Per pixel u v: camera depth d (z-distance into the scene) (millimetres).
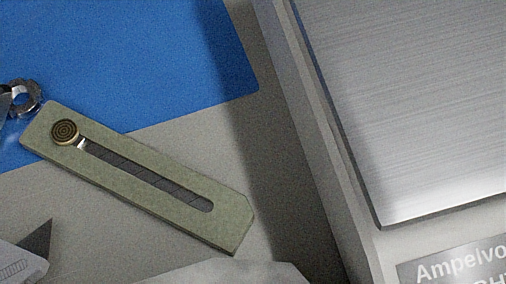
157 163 392
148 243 379
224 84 425
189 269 290
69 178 399
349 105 304
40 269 360
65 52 439
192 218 376
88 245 380
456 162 289
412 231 292
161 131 412
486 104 302
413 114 301
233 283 286
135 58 436
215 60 433
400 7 328
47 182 398
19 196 395
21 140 401
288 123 412
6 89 396
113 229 384
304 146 379
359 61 314
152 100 421
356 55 316
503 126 297
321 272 369
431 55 315
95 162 393
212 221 375
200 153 404
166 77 429
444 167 288
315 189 391
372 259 291
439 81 308
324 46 319
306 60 335
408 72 311
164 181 392
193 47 438
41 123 405
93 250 378
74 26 448
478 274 292
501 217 294
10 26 449
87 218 387
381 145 294
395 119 300
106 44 441
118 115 417
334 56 316
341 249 349
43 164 404
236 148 405
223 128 411
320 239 377
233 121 413
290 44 343
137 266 373
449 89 306
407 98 305
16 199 394
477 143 293
